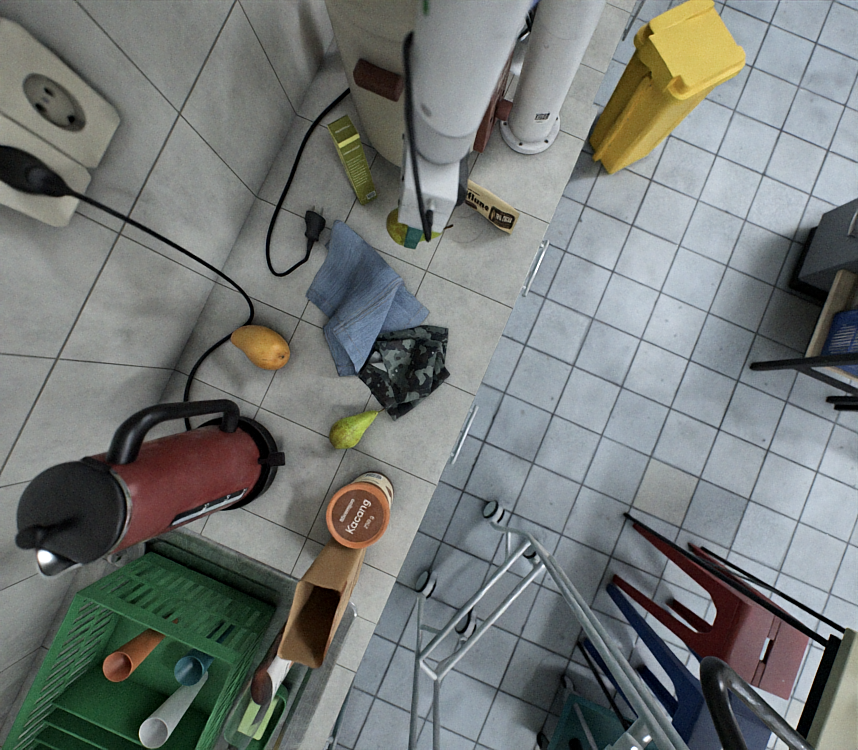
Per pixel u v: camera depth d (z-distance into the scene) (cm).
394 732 127.3
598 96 140.4
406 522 47.9
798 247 137.9
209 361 48.8
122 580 41.4
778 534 132.1
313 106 50.8
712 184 138.9
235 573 47.3
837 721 56.6
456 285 49.6
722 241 137.7
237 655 38.5
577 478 132.5
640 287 136.5
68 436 38.0
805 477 133.3
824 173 139.5
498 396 133.9
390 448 48.4
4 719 45.8
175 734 42.8
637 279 136.7
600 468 132.8
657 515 132.1
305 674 47.1
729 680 37.7
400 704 127.8
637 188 138.6
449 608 129.7
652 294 136.4
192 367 48.7
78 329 34.4
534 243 50.0
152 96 32.1
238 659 38.1
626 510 132.1
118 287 36.5
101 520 26.0
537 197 50.4
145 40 29.8
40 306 30.6
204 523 47.6
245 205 48.6
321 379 48.8
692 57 96.7
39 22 23.8
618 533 131.6
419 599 117.2
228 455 39.3
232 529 47.6
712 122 140.2
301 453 48.2
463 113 20.6
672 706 112.2
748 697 37.9
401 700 127.9
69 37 25.4
